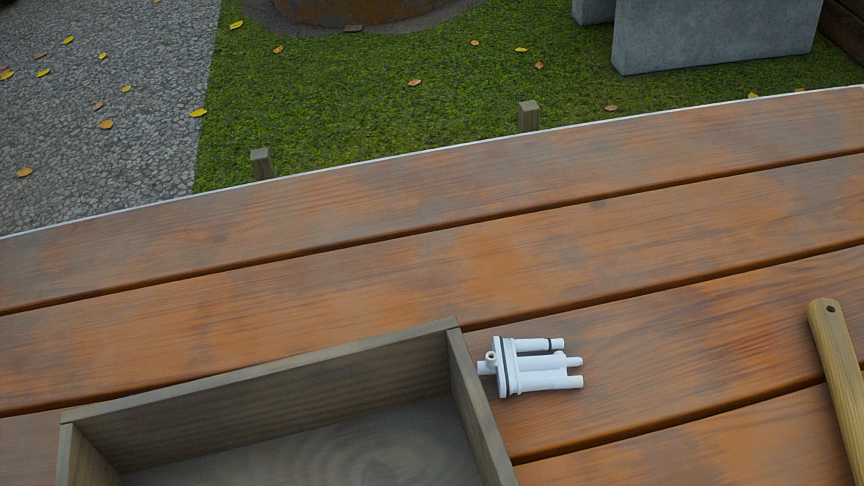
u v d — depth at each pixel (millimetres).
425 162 755
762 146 735
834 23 1932
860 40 1830
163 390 448
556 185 710
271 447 505
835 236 625
